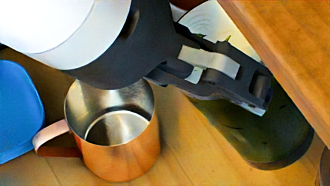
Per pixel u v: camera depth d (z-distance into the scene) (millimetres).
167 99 867
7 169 841
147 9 481
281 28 387
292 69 377
